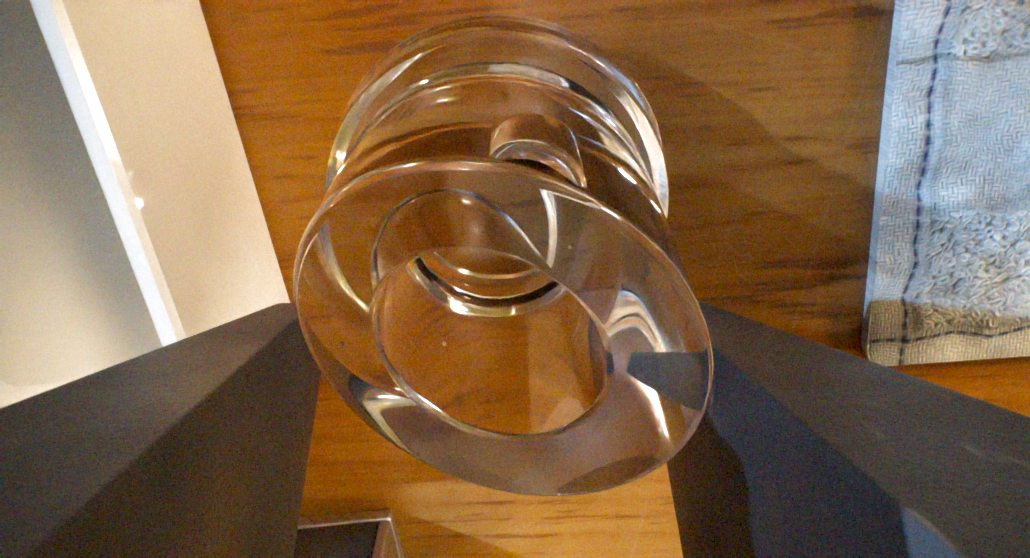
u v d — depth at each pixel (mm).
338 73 162
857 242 176
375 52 160
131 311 179
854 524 59
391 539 203
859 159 168
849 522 60
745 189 171
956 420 68
